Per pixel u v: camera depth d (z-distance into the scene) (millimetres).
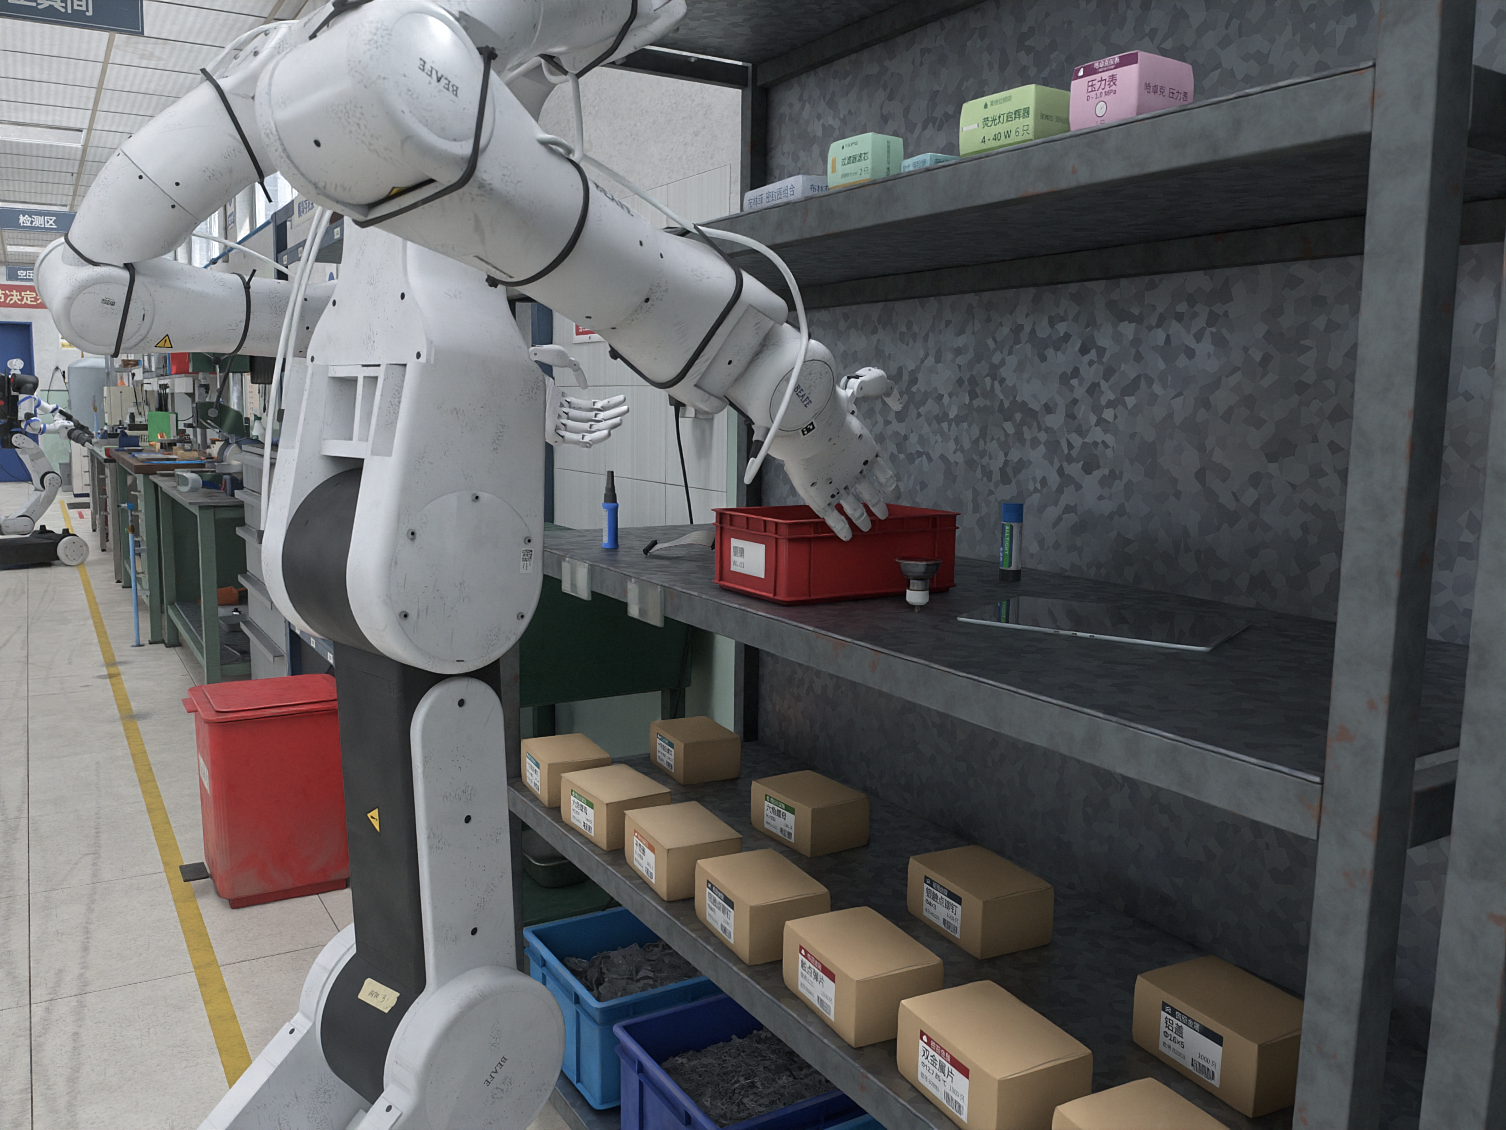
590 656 2204
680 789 1902
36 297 15452
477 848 1005
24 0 3846
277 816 2745
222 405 4806
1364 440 655
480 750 997
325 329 999
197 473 4764
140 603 6725
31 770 3715
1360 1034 680
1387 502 646
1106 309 1430
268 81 600
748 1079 1644
